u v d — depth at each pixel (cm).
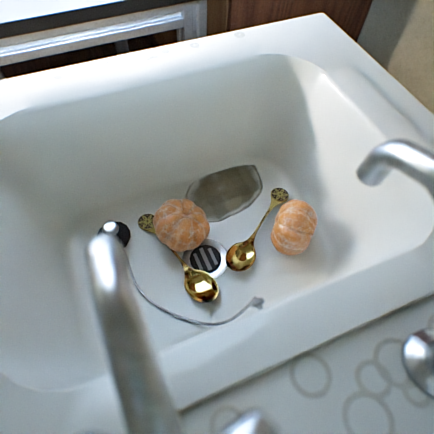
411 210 29.3
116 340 11.8
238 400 19.7
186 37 67.7
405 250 25.0
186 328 34.0
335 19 94.8
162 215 35.5
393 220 31.0
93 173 38.5
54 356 26.4
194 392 19.5
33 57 59.2
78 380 23.1
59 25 56.0
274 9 85.2
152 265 37.5
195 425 19.0
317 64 36.0
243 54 36.6
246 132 42.9
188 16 64.6
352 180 34.9
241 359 20.5
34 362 23.6
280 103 40.3
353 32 101.1
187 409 19.4
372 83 35.2
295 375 20.5
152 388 11.5
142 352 11.9
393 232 30.6
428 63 87.1
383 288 23.1
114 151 37.6
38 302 28.5
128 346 11.8
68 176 37.5
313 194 40.6
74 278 36.3
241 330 21.4
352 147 34.1
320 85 36.2
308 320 21.9
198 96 37.1
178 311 34.9
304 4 87.3
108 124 35.3
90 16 56.8
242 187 43.3
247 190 43.1
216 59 36.0
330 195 38.1
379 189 32.2
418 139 30.6
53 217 37.7
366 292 22.9
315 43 38.7
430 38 84.6
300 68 37.1
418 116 32.8
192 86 36.0
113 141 36.8
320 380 20.4
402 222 30.0
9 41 55.8
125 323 12.1
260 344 21.0
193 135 40.2
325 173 38.1
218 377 20.0
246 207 41.7
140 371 11.6
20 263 28.5
